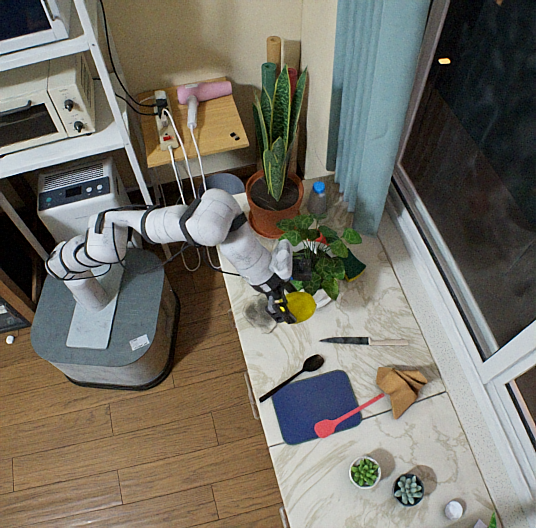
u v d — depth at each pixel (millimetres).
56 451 1572
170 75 1636
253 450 1587
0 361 1750
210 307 1881
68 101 1213
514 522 967
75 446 1584
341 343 1219
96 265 1046
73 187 1576
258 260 865
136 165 1452
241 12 1491
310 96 1725
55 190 1570
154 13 1406
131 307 1552
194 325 1840
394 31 792
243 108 1874
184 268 1977
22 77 1209
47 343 1481
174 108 1607
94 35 1035
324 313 1265
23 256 1852
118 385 1658
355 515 995
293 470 1051
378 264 1346
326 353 1205
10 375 1720
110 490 1507
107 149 1360
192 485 1522
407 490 954
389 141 1027
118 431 1617
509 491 1005
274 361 1195
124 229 969
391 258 1352
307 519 992
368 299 1287
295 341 1223
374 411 1123
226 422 1639
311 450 1076
